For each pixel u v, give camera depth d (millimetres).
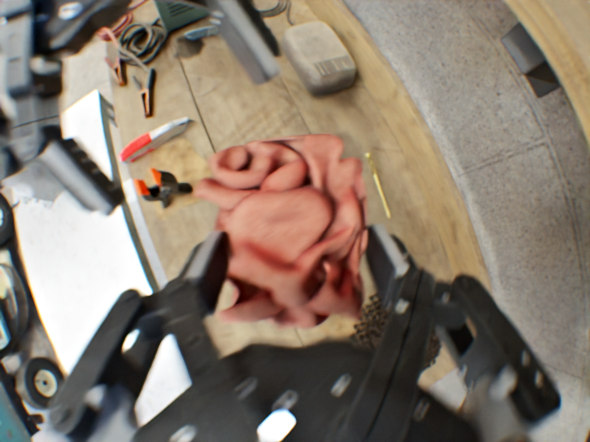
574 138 167
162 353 500
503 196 316
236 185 120
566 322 235
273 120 464
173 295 78
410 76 394
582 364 199
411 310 63
